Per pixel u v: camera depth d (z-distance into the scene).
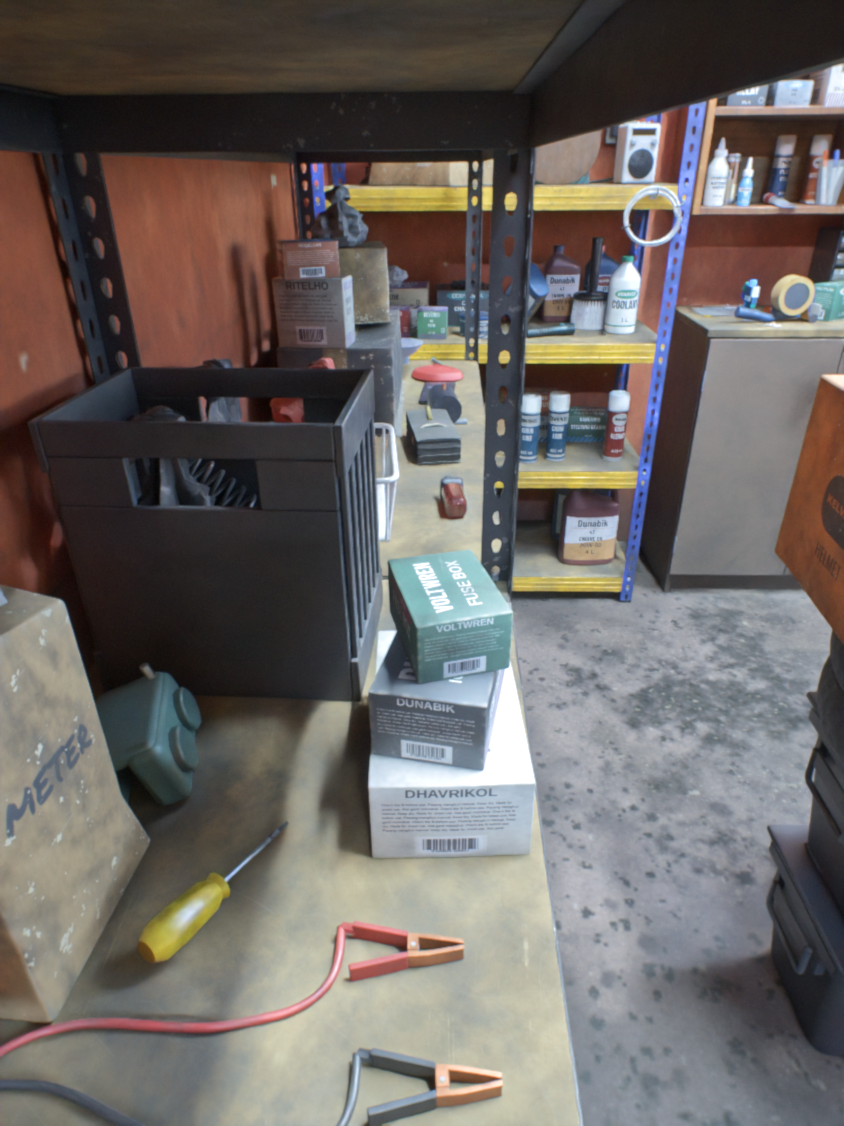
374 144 0.689
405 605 0.522
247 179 1.388
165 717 0.598
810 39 0.149
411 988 0.460
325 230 1.489
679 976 1.332
